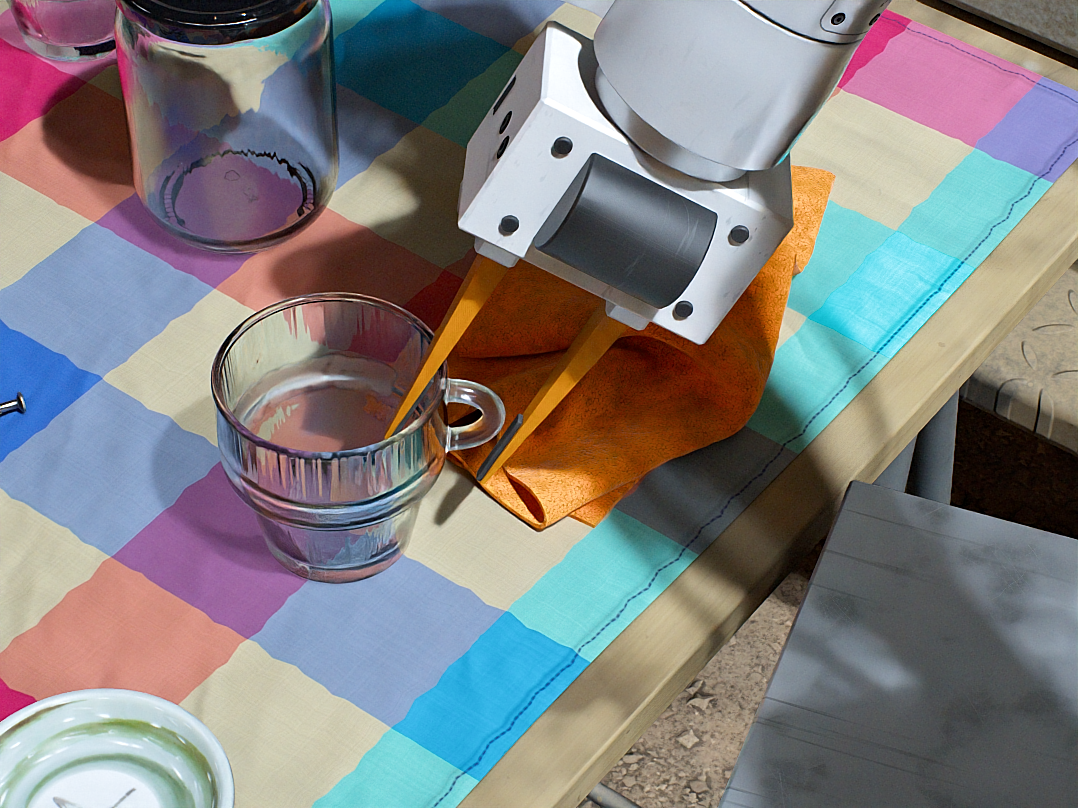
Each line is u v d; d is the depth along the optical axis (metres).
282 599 1.025
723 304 0.923
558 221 0.890
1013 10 1.618
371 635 1.013
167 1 1.072
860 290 1.148
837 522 1.019
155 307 1.137
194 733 0.951
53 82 1.242
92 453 1.077
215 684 0.996
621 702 0.992
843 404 1.100
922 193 1.192
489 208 0.904
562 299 1.106
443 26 1.274
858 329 1.131
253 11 1.066
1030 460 2.194
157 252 1.161
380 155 1.207
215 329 1.128
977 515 1.022
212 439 1.083
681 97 0.863
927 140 1.218
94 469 1.071
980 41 1.270
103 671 0.999
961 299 1.145
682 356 1.101
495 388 1.057
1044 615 0.987
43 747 0.958
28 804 0.945
